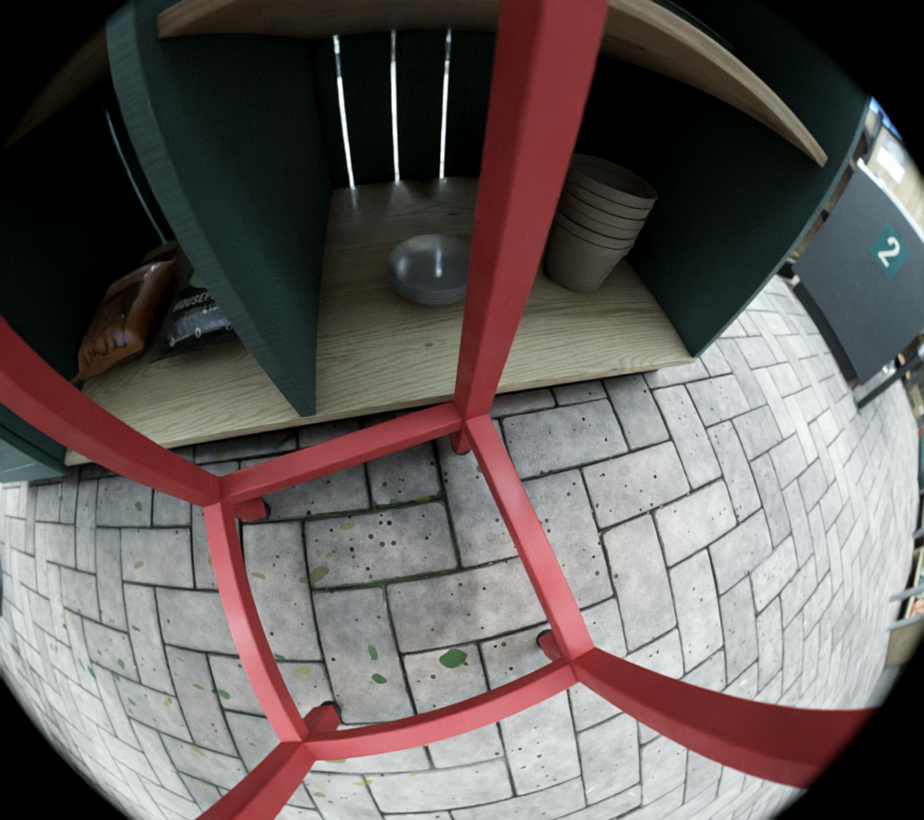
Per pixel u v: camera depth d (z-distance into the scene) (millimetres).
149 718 180
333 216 560
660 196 398
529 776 234
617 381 540
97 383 359
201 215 127
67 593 241
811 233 699
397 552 397
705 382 558
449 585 380
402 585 377
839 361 682
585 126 495
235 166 158
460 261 497
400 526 414
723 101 178
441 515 424
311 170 402
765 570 371
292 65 223
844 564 332
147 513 373
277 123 225
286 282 294
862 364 530
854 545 351
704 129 243
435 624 355
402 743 185
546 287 481
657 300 492
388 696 302
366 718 281
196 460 429
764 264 255
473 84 444
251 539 385
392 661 328
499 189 125
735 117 179
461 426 359
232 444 447
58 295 256
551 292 476
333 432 469
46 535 279
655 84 268
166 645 277
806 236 739
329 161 556
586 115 473
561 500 440
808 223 163
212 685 264
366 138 528
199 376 376
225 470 426
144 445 181
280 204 269
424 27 278
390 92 436
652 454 478
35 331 206
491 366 258
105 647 224
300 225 350
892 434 575
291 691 288
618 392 530
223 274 164
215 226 146
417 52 357
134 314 349
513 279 174
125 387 360
